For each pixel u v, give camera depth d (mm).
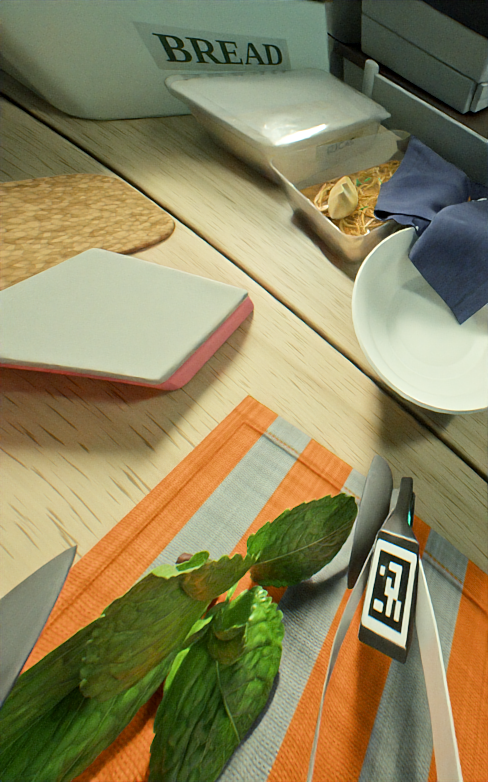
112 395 151
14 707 99
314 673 120
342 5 617
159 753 104
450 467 174
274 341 187
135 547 125
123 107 264
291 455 152
